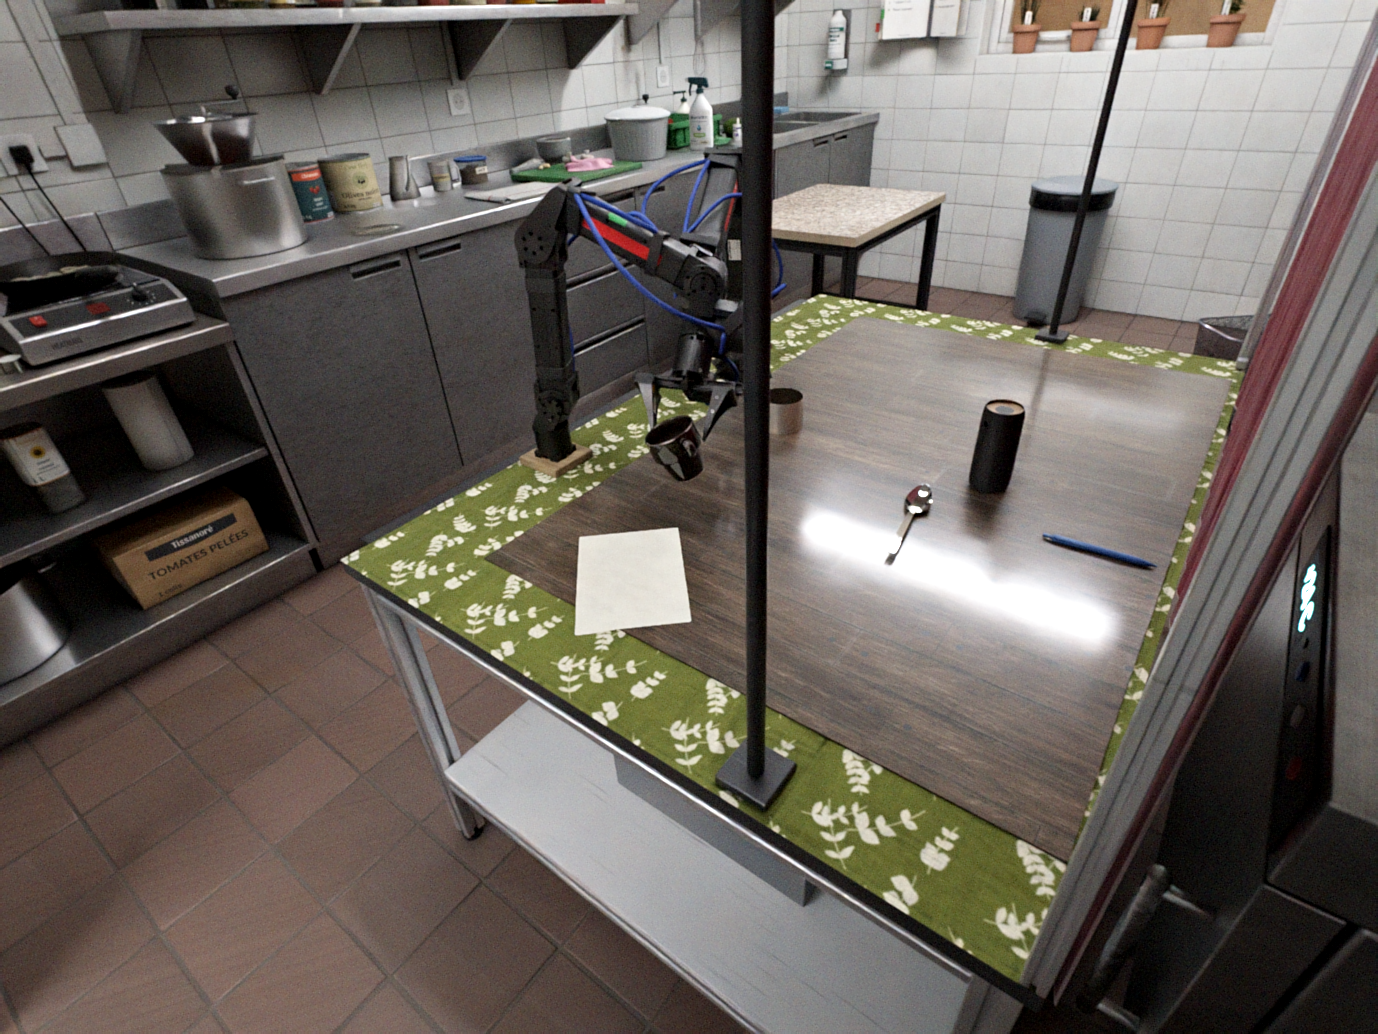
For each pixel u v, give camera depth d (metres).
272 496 2.087
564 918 1.310
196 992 1.238
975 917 0.602
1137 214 3.515
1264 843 0.612
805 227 2.648
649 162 2.857
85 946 1.311
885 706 0.787
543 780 1.283
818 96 4.157
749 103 0.389
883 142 4.062
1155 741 0.388
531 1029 1.166
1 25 1.693
